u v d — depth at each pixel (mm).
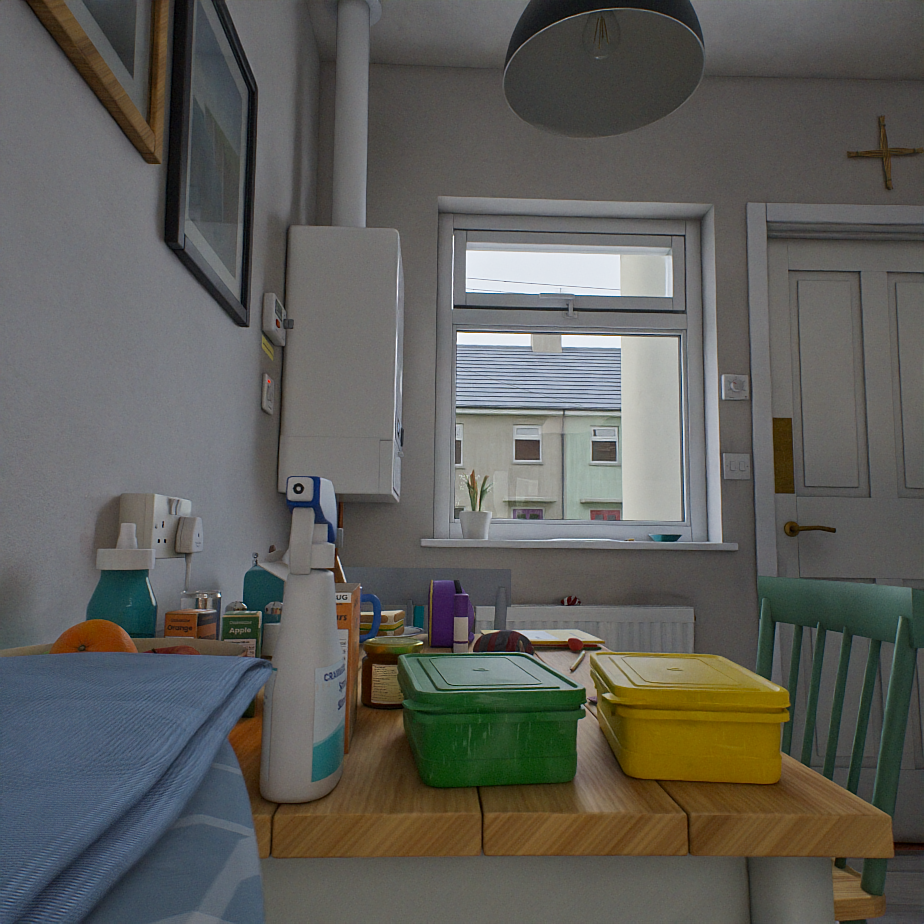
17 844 135
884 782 1047
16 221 705
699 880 535
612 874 532
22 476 719
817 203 2498
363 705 810
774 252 2554
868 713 1133
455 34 2340
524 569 2319
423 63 2479
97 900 134
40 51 747
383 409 1890
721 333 2433
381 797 517
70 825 145
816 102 2537
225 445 1403
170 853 164
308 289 1915
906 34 2342
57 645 563
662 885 533
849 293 2556
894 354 2546
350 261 1929
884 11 2244
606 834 491
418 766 560
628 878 533
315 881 523
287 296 1913
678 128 2505
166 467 1097
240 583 1530
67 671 303
